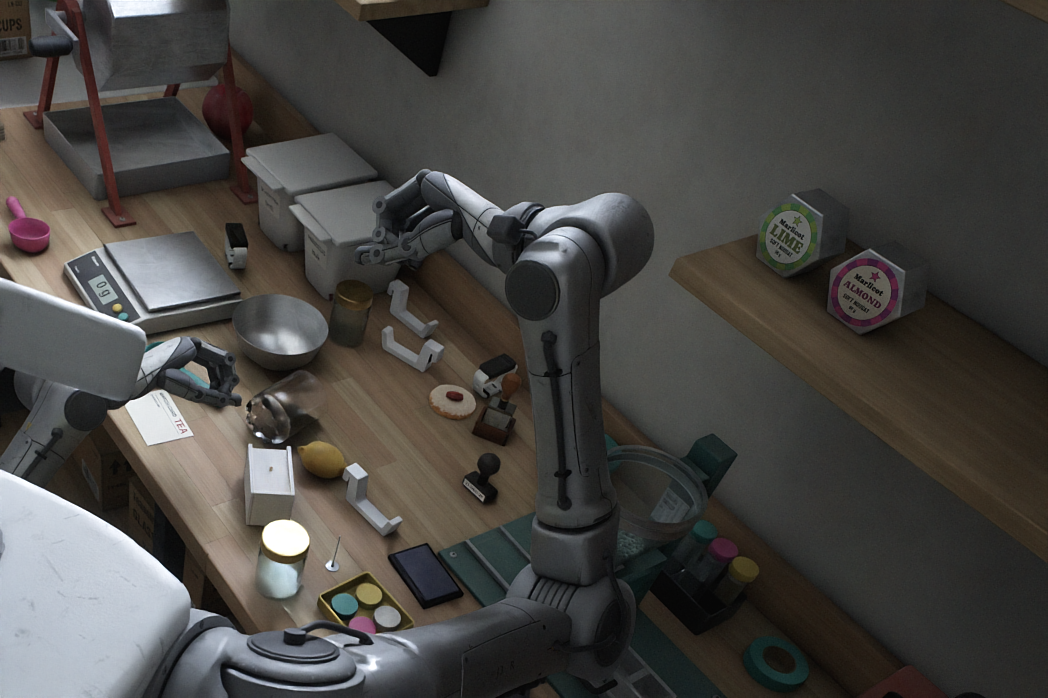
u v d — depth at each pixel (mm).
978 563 1163
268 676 652
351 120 1833
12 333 536
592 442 886
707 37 1227
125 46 1627
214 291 1594
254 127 2047
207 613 704
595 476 902
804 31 1134
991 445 940
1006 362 1036
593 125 1398
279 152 1727
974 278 1073
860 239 1152
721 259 1085
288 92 1968
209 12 1666
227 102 1817
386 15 1393
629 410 1504
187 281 1598
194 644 673
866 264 1002
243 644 687
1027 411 984
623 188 1389
